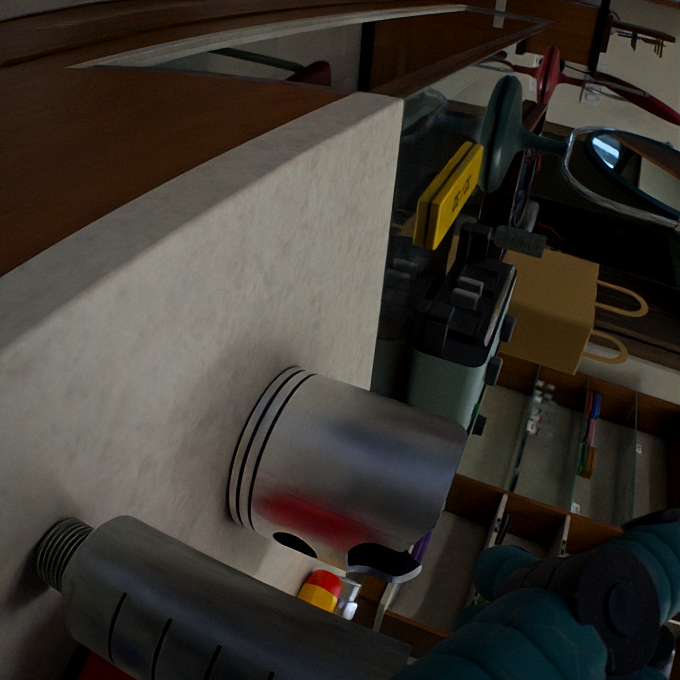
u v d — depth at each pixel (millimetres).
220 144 190
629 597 62
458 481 2189
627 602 62
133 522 113
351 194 227
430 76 329
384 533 179
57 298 104
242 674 88
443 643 60
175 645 91
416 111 312
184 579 100
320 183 195
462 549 2168
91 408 117
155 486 152
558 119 2402
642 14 1985
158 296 129
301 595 347
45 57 369
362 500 181
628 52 2101
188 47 411
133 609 95
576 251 4389
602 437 2710
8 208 144
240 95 252
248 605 97
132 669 95
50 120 217
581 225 4833
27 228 134
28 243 128
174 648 91
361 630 99
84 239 124
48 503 111
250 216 158
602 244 4554
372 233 269
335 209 216
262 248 171
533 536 2188
